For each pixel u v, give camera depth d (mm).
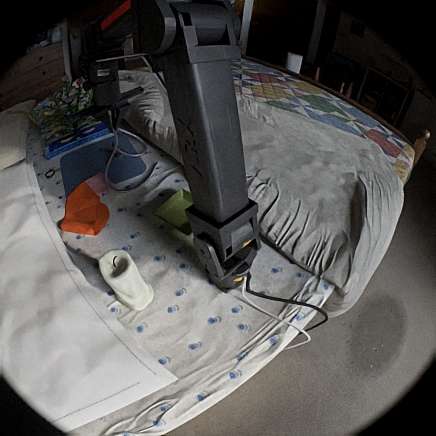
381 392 655
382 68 2086
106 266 269
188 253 414
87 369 196
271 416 653
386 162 653
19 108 602
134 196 486
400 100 2164
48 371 174
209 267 319
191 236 436
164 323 336
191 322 341
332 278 376
